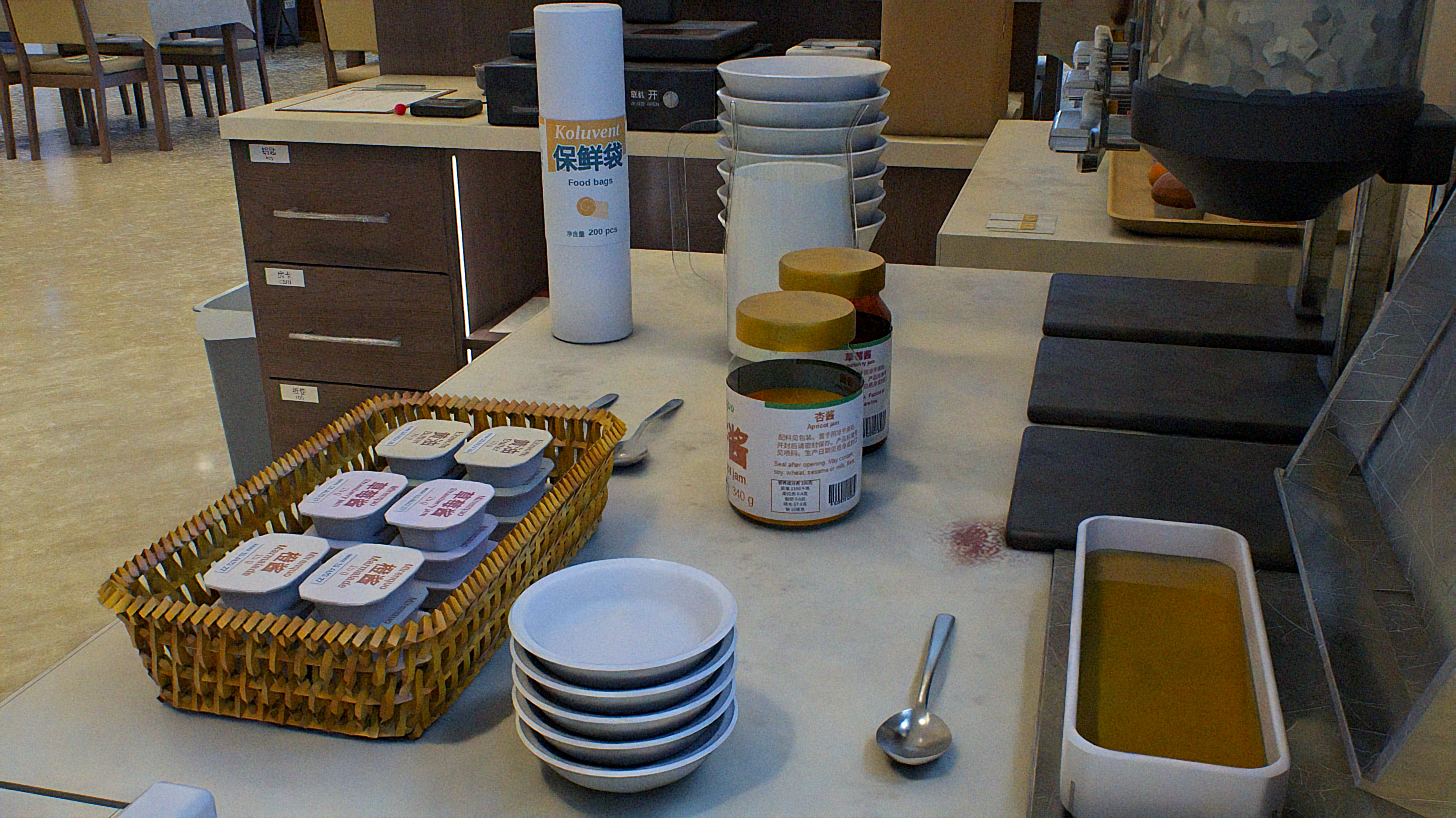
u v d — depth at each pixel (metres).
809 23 2.821
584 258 1.006
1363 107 0.610
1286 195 0.645
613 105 0.978
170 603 0.536
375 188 2.505
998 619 0.638
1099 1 2.902
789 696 0.577
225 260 4.935
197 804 0.415
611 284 1.019
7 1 6.562
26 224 5.496
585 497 0.685
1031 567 0.686
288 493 0.669
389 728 0.545
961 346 1.021
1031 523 0.706
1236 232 1.397
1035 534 0.698
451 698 0.567
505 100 2.365
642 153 2.334
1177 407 0.864
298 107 2.590
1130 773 0.469
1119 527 0.646
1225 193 0.658
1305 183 0.635
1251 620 0.563
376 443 0.745
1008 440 0.846
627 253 1.027
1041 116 6.528
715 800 0.512
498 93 2.364
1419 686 0.571
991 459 0.817
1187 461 0.782
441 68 3.055
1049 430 0.828
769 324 0.692
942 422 0.875
